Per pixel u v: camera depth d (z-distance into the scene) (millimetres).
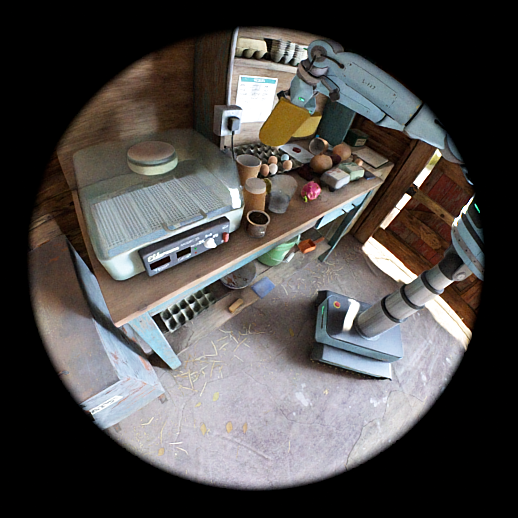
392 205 1690
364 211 2010
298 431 1005
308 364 1248
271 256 1310
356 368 1145
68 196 749
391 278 1857
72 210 800
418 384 1252
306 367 1234
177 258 520
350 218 1419
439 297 1825
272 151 1080
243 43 548
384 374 1144
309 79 436
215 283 1252
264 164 876
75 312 505
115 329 709
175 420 942
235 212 592
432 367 1347
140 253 441
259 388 1117
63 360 435
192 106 756
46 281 512
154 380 884
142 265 494
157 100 657
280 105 487
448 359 1404
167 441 872
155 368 1078
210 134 748
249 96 877
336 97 479
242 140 1044
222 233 575
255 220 701
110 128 619
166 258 491
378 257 2003
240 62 548
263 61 609
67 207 774
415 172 1435
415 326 1562
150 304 473
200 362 1147
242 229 687
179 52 572
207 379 1098
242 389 1098
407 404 1155
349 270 1818
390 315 976
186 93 704
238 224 651
